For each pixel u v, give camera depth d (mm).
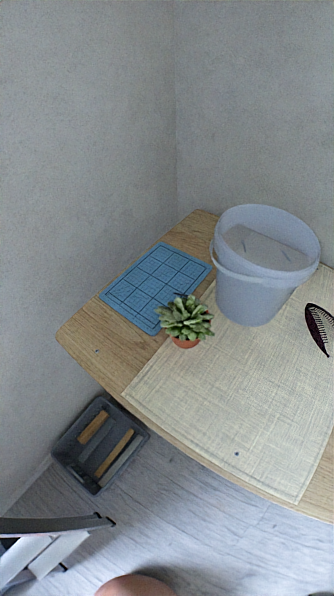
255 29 263
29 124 273
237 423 330
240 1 217
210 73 406
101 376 387
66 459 797
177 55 402
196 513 702
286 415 331
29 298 455
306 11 175
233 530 629
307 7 167
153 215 721
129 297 499
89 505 704
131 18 252
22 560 252
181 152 639
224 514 690
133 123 457
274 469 273
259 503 709
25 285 432
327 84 280
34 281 449
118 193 546
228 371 390
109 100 369
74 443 892
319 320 450
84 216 492
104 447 904
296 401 345
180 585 429
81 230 505
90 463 845
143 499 749
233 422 331
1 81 183
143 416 343
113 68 322
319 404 335
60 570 392
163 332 446
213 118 501
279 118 405
